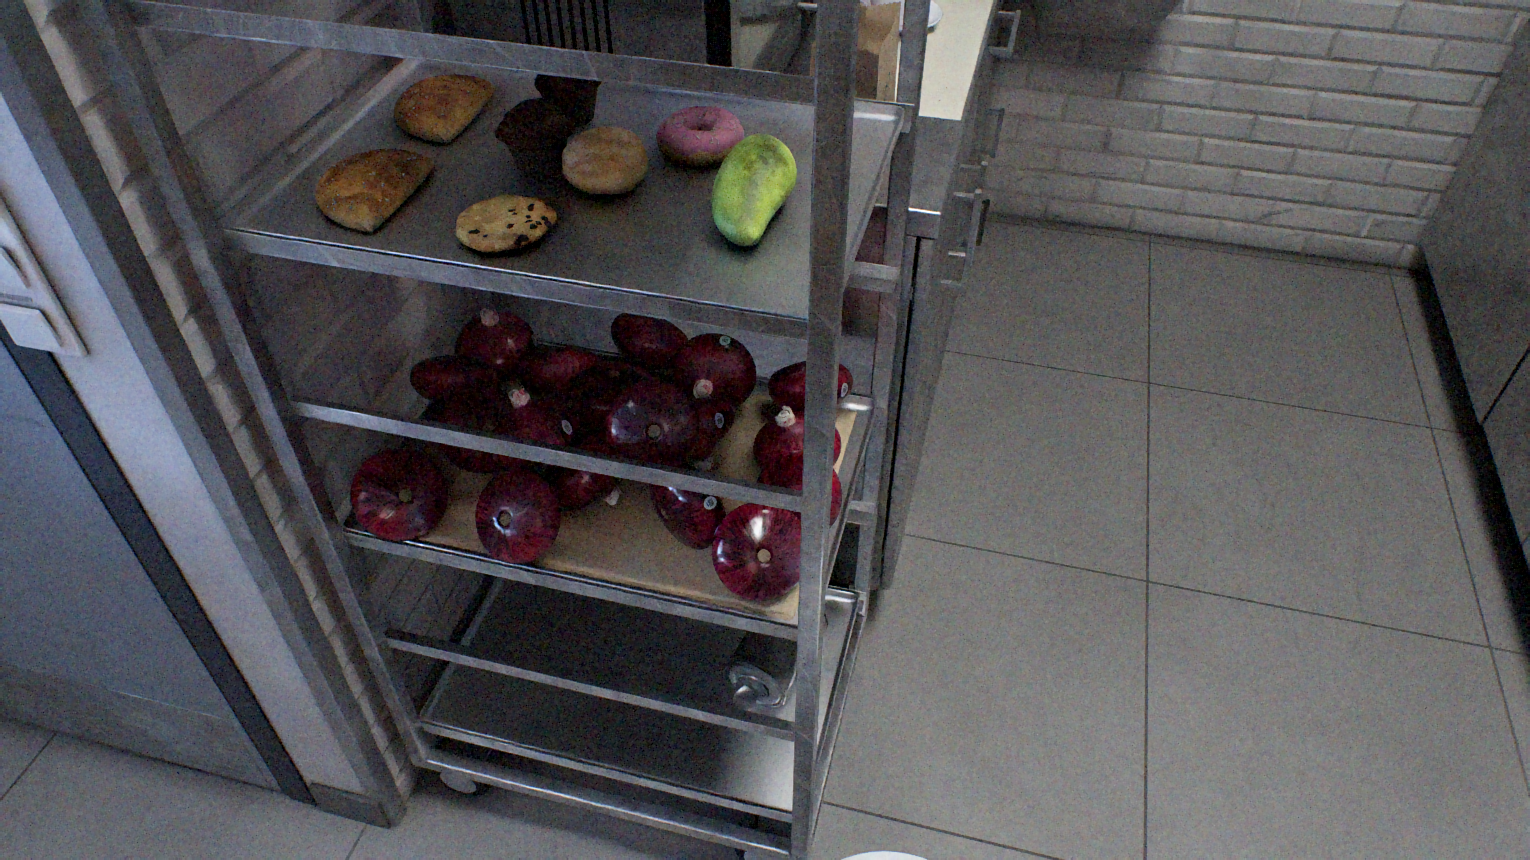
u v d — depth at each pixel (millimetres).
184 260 1060
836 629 1752
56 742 1831
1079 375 2507
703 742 1605
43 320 1040
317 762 1631
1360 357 2547
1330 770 1776
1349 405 2425
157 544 1300
